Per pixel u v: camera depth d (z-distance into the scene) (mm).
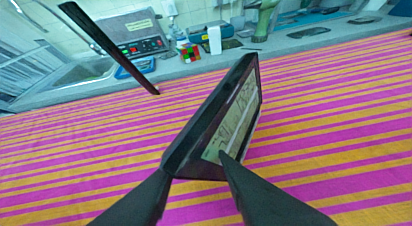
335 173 145
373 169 142
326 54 323
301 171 152
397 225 111
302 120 201
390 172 138
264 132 197
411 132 162
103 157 215
